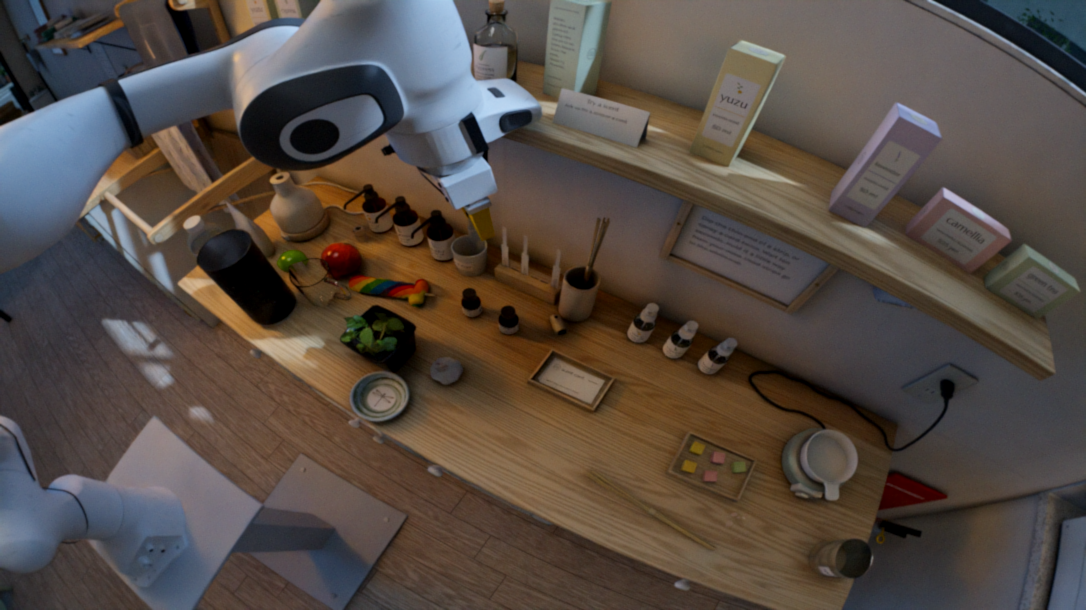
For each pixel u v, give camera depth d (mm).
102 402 1281
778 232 346
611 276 788
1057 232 306
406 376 696
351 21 197
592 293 700
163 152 895
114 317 1513
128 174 882
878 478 652
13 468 260
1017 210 322
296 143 237
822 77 340
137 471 575
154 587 462
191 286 750
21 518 228
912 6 236
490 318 775
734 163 380
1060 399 448
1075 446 485
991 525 718
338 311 753
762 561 566
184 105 242
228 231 597
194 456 616
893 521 1093
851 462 614
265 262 634
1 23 1110
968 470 714
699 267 646
